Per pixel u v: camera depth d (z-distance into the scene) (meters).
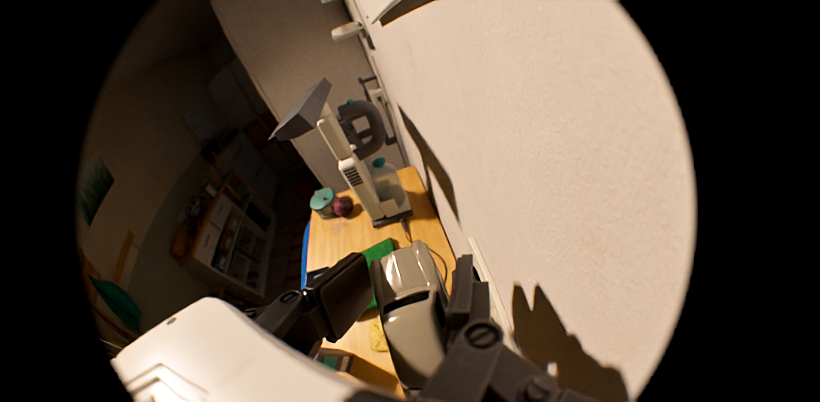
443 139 0.197
